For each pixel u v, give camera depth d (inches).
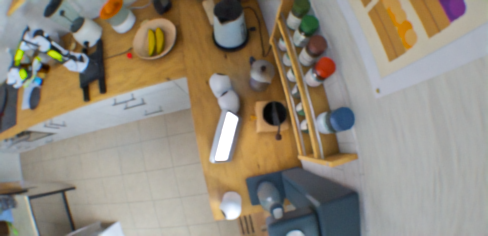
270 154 32.39
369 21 9.94
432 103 6.73
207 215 64.45
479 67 3.49
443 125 6.14
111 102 40.34
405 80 8.38
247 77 34.14
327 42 15.80
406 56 7.83
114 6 29.39
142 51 34.29
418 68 7.19
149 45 33.42
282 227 13.44
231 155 31.67
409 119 8.66
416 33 6.60
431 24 5.44
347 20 12.22
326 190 16.21
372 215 13.22
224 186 31.73
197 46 35.03
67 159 66.91
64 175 65.89
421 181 7.86
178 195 65.42
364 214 14.03
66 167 66.41
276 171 31.58
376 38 9.85
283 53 24.77
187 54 34.83
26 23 24.52
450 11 4.05
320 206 13.52
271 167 32.10
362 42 11.39
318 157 17.78
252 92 33.78
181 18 35.97
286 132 32.85
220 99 27.85
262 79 27.63
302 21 15.35
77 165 66.61
